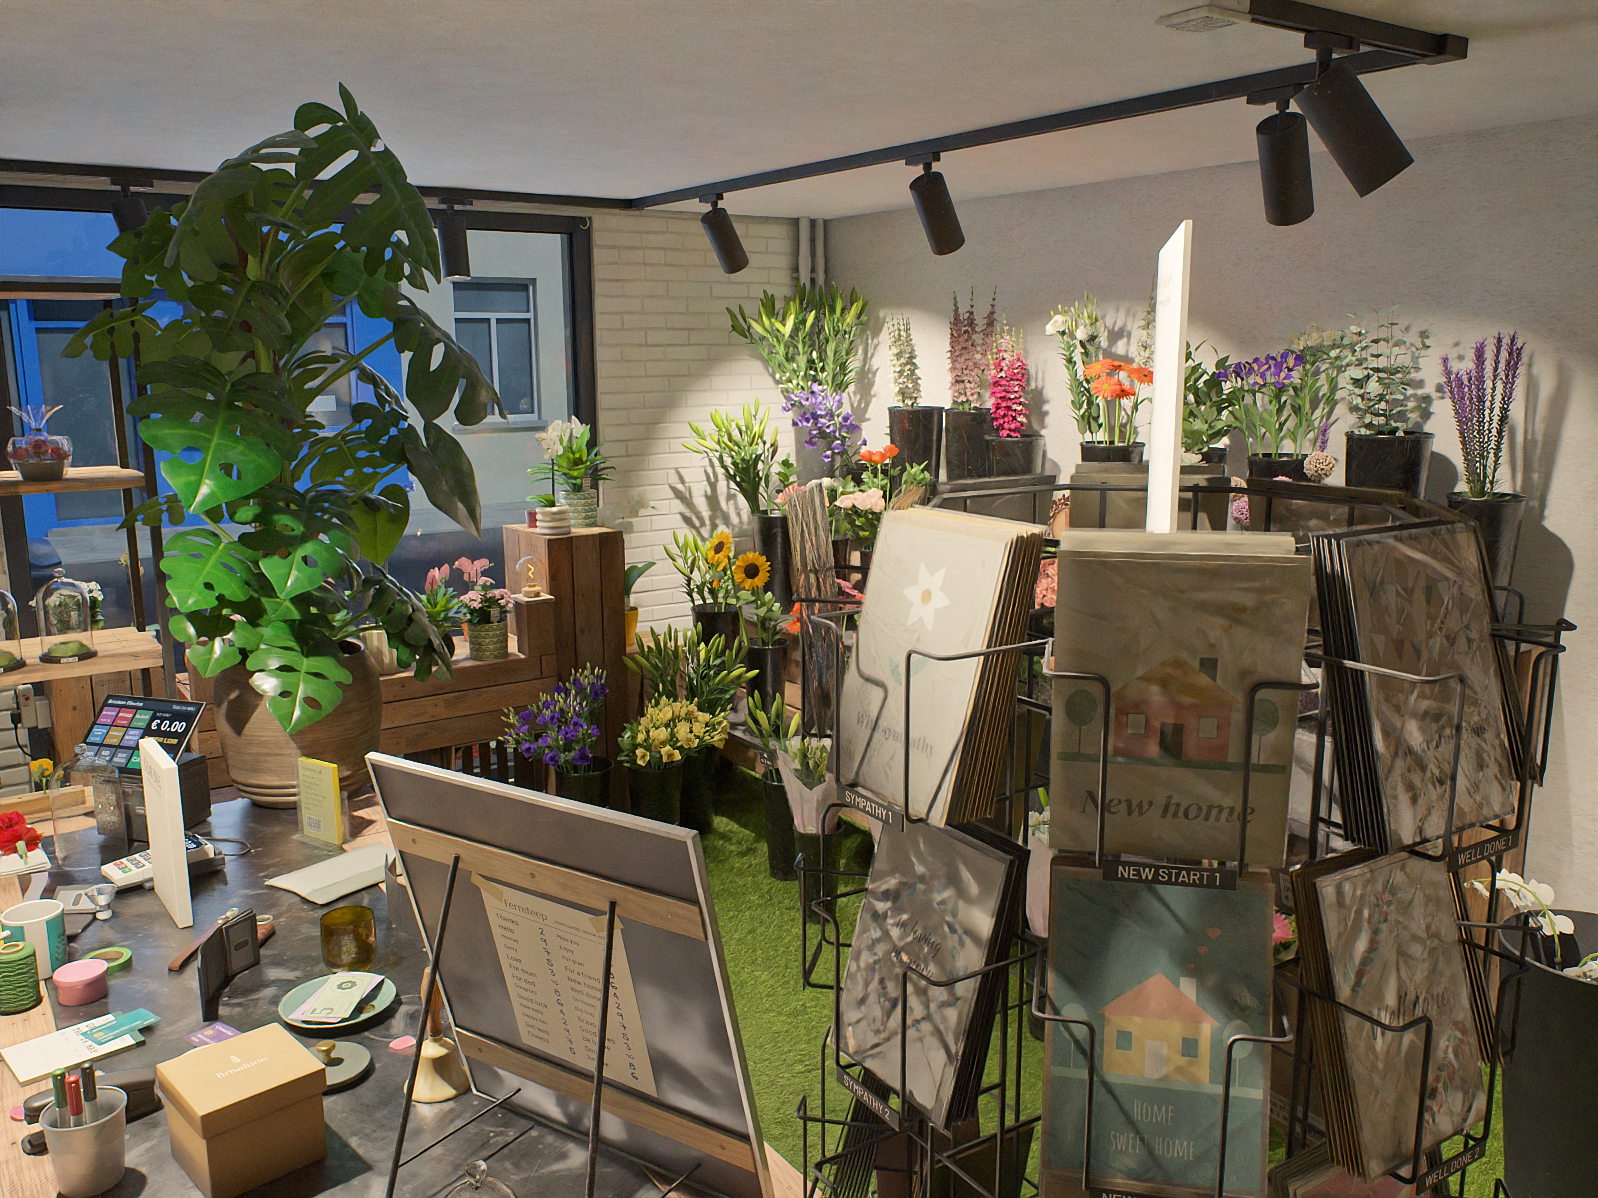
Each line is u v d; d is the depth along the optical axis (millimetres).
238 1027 1789
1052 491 1052
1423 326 3524
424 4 2072
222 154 3667
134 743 2463
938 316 5131
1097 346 4478
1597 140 3121
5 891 2241
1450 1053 790
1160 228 4204
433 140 3437
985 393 4961
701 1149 1397
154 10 2100
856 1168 1025
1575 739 3319
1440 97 2905
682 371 5393
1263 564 647
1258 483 1023
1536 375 3297
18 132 3276
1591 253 3160
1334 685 725
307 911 2155
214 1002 1857
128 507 3020
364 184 2475
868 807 798
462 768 4806
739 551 5692
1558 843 3384
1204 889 749
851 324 5254
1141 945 754
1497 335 3366
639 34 2279
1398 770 714
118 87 2718
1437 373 3507
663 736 4391
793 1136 3058
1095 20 2196
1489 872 3346
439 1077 1618
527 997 1467
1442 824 731
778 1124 3116
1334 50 2177
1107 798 705
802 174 3942
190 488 2131
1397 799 712
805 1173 1011
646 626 5484
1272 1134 3047
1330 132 2162
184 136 3352
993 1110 3159
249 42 2323
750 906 4323
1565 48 2425
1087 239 4460
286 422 2614
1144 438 4354
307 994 1860
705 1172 1423
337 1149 1515
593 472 5260
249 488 2185
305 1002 1813
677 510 5483
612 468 5280
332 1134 1544
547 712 4399
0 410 4073
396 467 2672
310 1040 1754
